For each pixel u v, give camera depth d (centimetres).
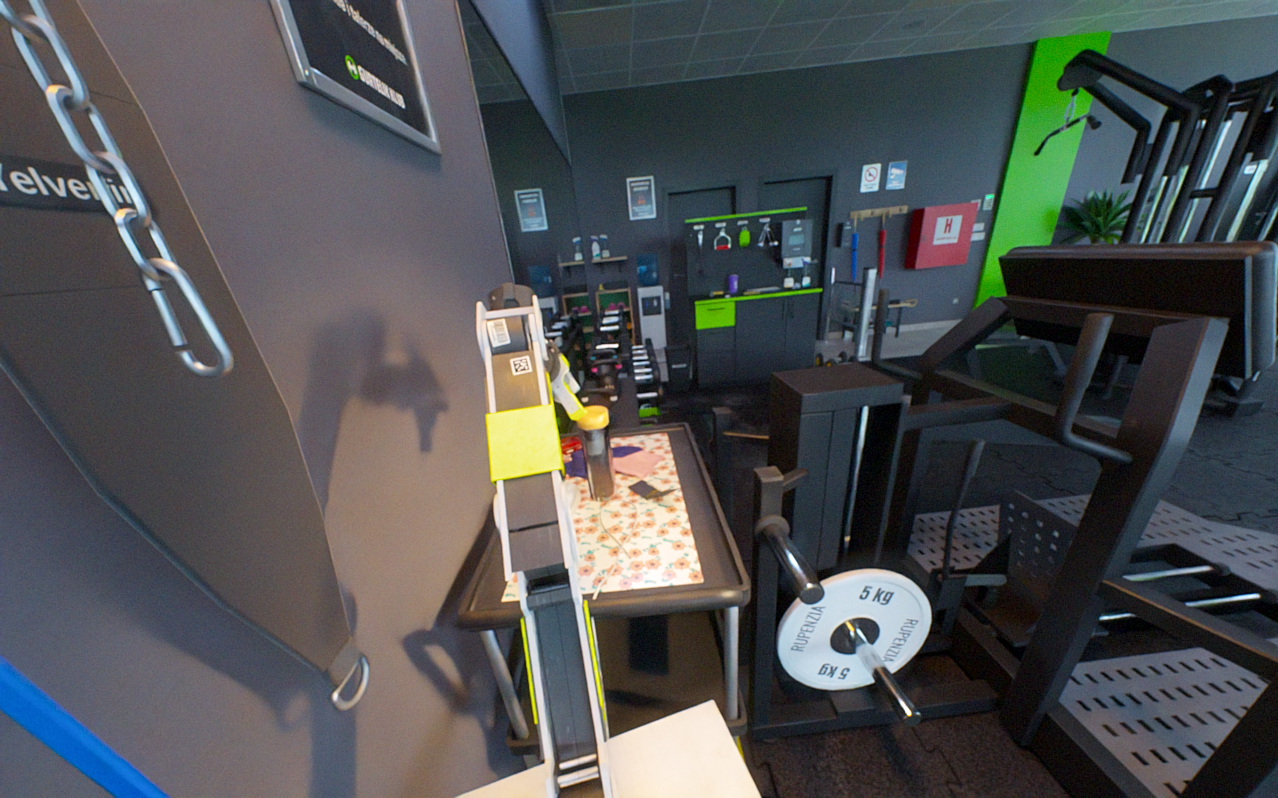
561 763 42.8
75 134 23.0
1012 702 117.7
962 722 126.2
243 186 43.5
